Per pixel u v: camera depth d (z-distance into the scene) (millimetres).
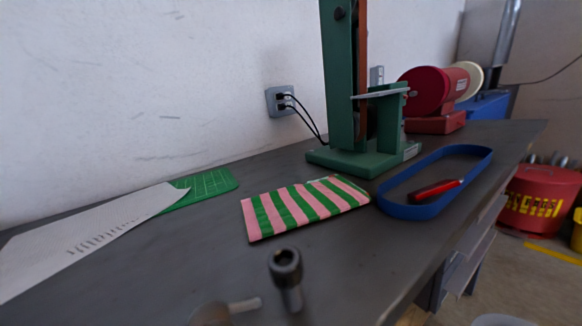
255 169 571
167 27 525
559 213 1058
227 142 688
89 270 263
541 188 1043
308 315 165
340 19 350
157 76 536
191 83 585
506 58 1277
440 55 1449
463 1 1457
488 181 319
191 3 542
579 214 1024
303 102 836
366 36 365
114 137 514
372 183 374
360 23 349
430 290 544
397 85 427
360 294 175
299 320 162
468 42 1525
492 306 850
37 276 267
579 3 1112
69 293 230
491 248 1123
